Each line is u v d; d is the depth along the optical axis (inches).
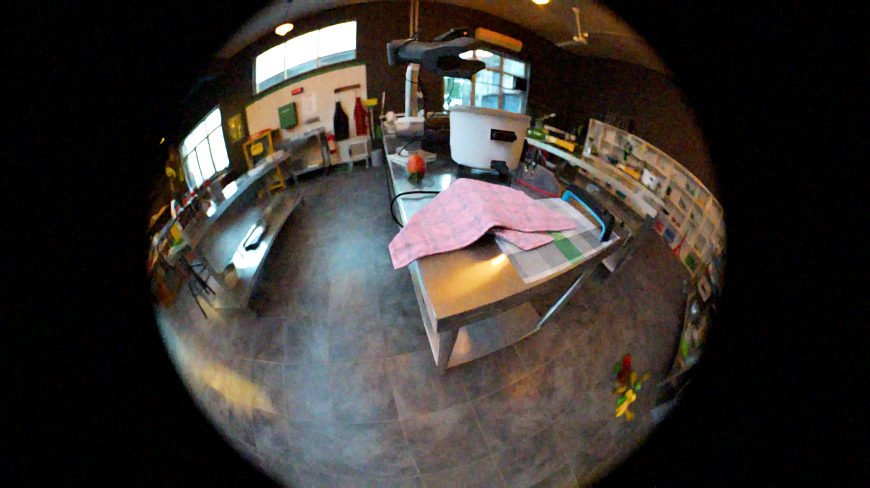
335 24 47.77
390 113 103.58
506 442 16.96
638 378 15.88
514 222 11.90
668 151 42.83
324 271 48.75
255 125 73.27
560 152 50.11
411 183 18.99
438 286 9.15
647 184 41.27
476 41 7.66
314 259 52.33
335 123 102.47
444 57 9.63
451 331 12.43
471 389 26.85
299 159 103.31
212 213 19.15
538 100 128.09
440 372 27.15
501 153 18.05
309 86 76.67
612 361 23.90
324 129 101.67
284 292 41.22
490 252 11.04
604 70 64.38
